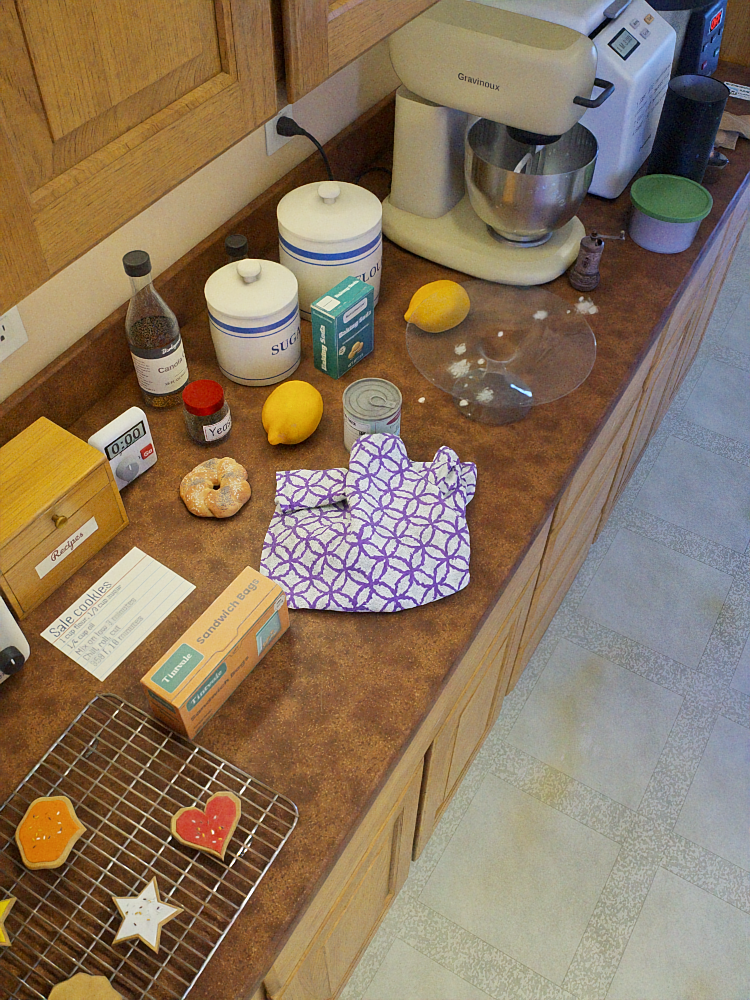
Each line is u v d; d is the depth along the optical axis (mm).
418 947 1620
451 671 986
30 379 1109
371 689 952
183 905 809
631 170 1542
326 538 1032
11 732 914
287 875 827
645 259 1451
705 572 2164
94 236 655
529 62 1178
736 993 1569
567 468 1156
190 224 1270
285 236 1244
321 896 939
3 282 597
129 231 1164
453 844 1742
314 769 894
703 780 1828
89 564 1051
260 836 850
